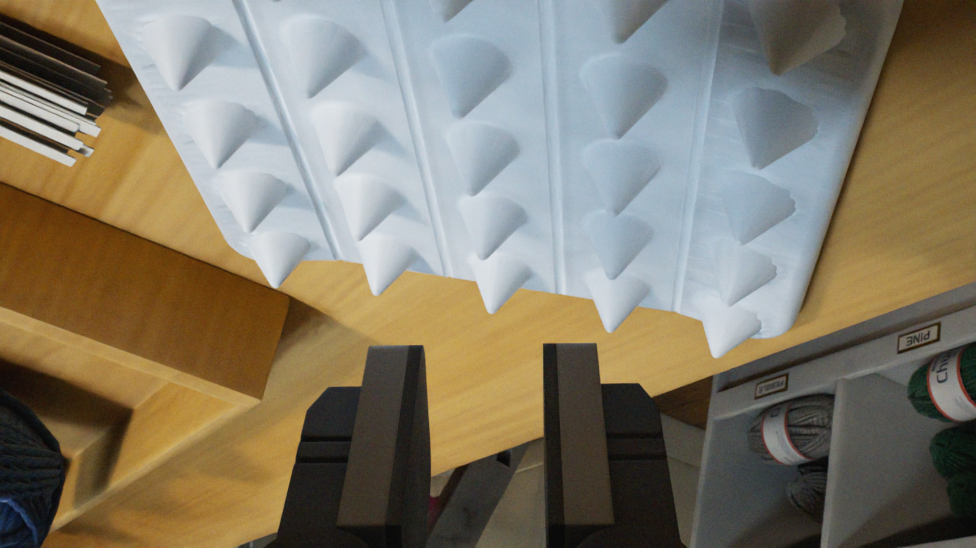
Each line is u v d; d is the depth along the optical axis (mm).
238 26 221
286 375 390
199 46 220
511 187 253
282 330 356
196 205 296
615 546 126
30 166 296
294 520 141
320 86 217
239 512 567
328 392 162
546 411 150
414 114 238
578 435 146
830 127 205
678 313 295
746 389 2151
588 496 137
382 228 281
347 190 262
